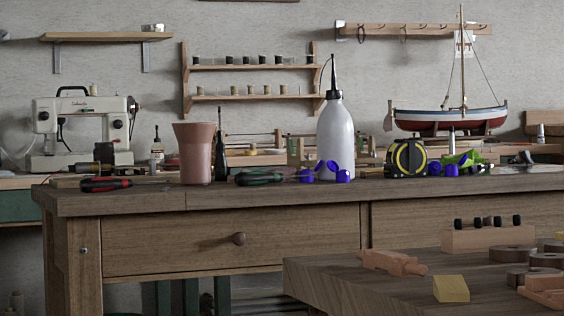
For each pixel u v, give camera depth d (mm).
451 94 4174
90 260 1898
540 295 757
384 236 2096
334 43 4002
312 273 954
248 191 1963
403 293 814
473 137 3838
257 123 3908
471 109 3964
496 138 4247
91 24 3695
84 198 1862
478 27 4071
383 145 4063
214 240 1980
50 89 3654
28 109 3630
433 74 4145
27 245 3641
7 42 3601
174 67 3798
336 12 4002
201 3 3825
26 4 3618
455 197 2147
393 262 903
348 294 876
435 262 972
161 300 3738
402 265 891
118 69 3731
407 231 2113
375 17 4056
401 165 2144
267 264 2016
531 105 4298
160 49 3779
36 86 3637
